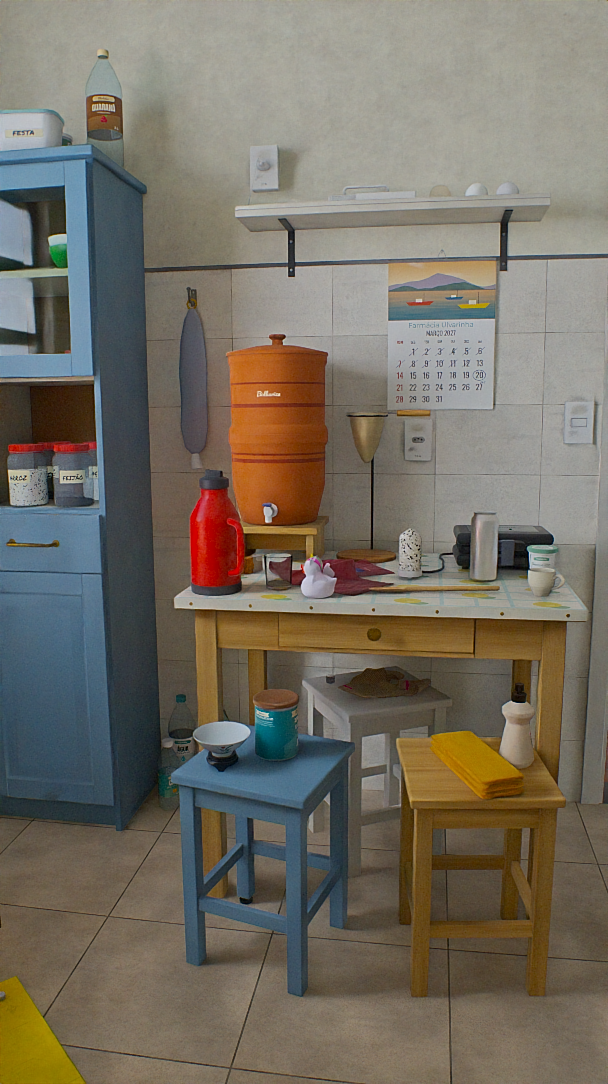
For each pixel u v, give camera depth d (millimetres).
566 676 2373
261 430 2084
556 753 1769
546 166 2161
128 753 2325
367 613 1750
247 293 2345
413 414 2181
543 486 2298
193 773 1647
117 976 1679
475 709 2433
